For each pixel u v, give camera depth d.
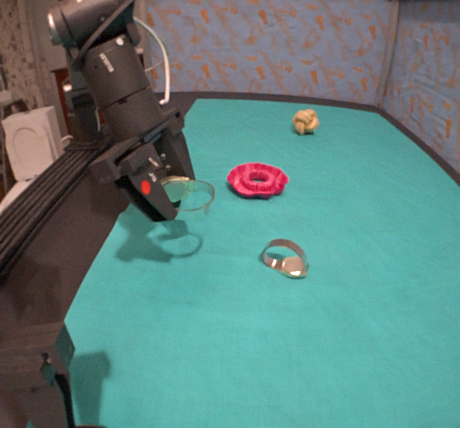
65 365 0.120
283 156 0.673
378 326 0.302
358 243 0.425
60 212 0.488
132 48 0.218
